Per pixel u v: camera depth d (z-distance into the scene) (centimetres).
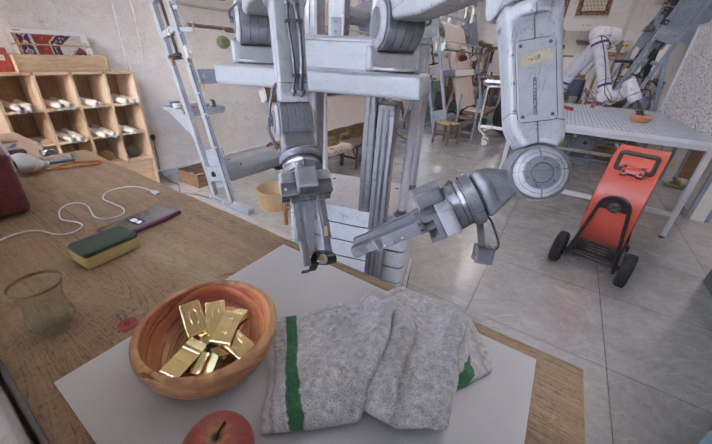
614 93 281.7
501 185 37.8
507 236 236.4
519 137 37.3
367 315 46.0
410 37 69.0
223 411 30.1
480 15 1018.1
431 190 39.9
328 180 50.0
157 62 279.1
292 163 49.0
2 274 54.5
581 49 1255.5
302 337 43.4
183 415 34.9
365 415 35.8
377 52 72.5
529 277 192.2
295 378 36.4
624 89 279.1
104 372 39.0
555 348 144.9
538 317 162.2
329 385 35.3
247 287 45.3
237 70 79.4
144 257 60.7
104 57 224.5
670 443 110.2
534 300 173.7
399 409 33.5
